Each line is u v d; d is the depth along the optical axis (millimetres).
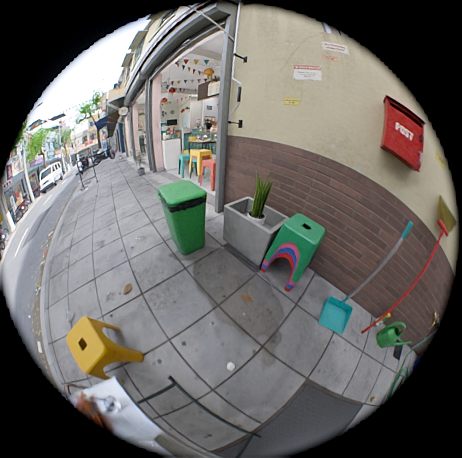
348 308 743
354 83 225
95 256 1036
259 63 530
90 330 336
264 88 676
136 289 880
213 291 950
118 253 1115
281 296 931
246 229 1060
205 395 406
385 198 466
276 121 792
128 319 693
